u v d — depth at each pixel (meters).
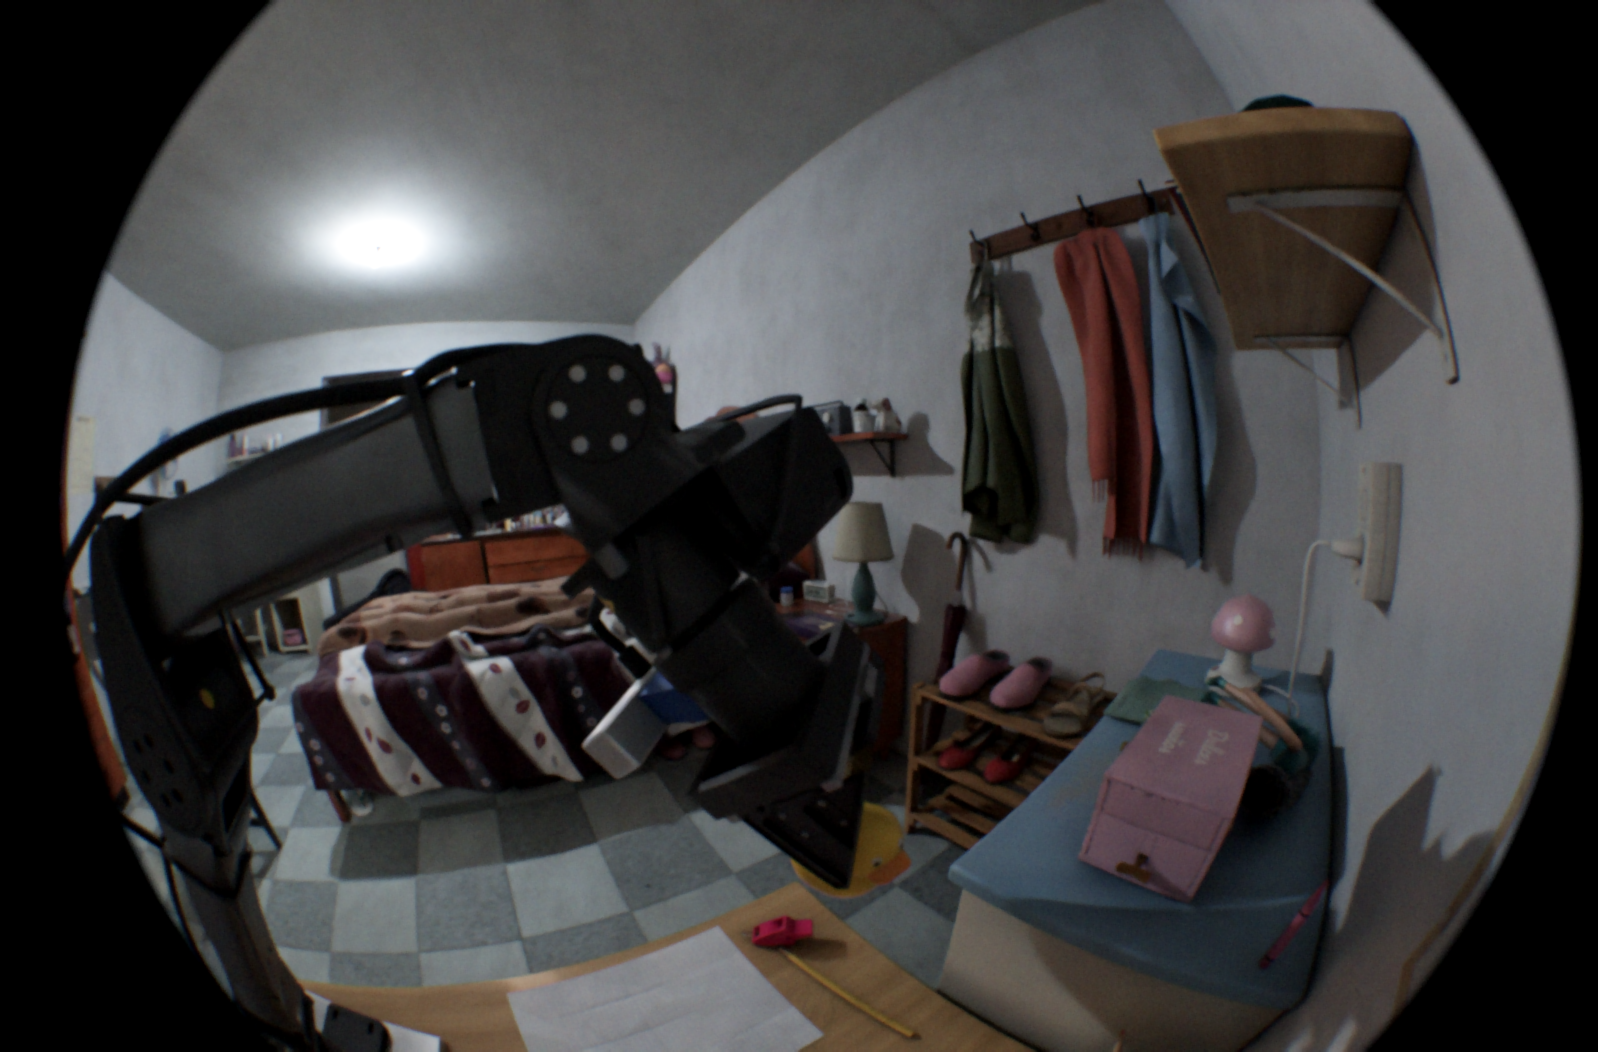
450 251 1.826
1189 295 0.698
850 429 1.573
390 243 1.488
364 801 0.892
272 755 0.840
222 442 1.476
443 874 0.762
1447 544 0.089
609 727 0.191
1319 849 0.144
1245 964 0.098
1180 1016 0.110
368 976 0.304
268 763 0.781
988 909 0.247
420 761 0.977
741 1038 0.218
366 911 0.492
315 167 0.661
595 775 1.413
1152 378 0.849
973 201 1.132
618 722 0.196
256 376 1.660
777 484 0.206
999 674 1.116
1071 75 0.763
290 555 0.084
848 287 1.599
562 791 1.289
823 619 1.410
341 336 2.189
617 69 0.958
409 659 1.077
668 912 0.847
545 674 1.243
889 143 1.331
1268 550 0.671
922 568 1.465
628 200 1.847
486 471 0.129
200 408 1.135
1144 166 0.721
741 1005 0.255
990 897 0.238
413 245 1.610
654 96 1.146
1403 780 0.081
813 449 0.219
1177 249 0.729
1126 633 0.952
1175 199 0.211
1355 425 0.290
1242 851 0.189
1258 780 0.205
